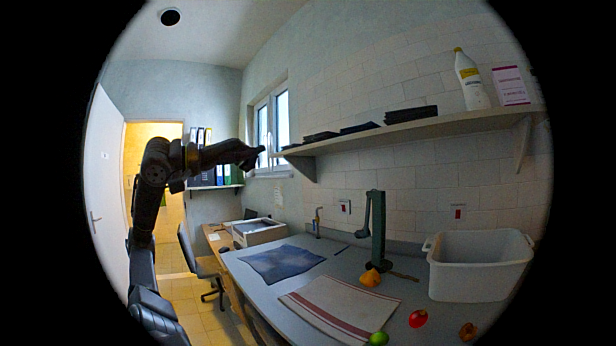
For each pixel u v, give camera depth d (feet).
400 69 2.331
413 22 1.958
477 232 1.377
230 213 7.144
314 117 3.841
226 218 6.981
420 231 2.191
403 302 1.241
